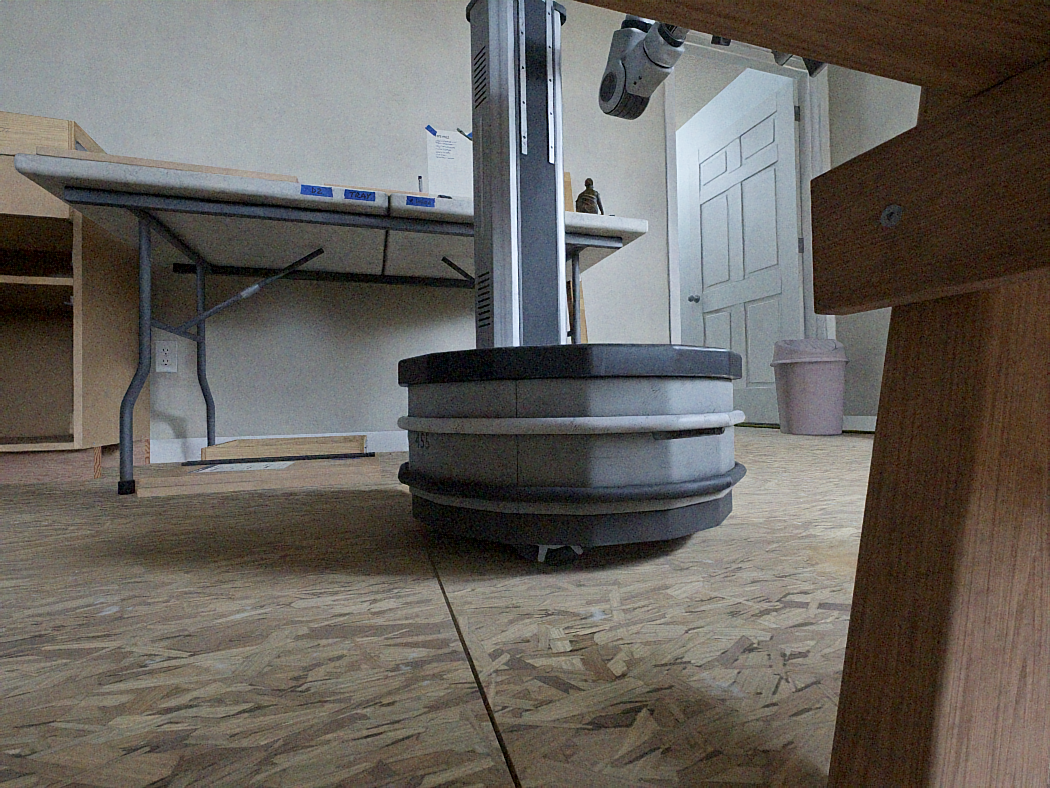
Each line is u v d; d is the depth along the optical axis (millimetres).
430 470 622
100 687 343
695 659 365
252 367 1828
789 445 1916
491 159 814
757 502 900
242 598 497
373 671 357
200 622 443
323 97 1924
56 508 964
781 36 136
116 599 500
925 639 176
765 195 2996
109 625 441
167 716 309
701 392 588
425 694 328
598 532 536
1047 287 190
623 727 291
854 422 2583
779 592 487
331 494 1059
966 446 177
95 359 1368
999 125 158
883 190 194
